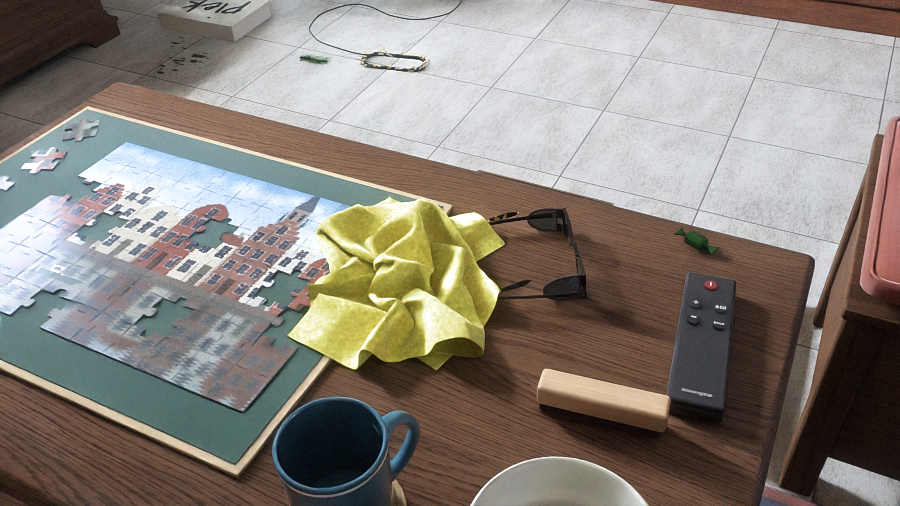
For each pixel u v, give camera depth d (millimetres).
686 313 757
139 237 897
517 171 1789
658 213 1654
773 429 680
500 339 767
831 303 1243
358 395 722
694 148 1831
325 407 600
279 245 876
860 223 1039
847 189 1691
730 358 738
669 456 660
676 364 709
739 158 1793
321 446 624
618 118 1942
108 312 806
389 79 2137
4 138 1981
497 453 669
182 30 2402
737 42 2219
